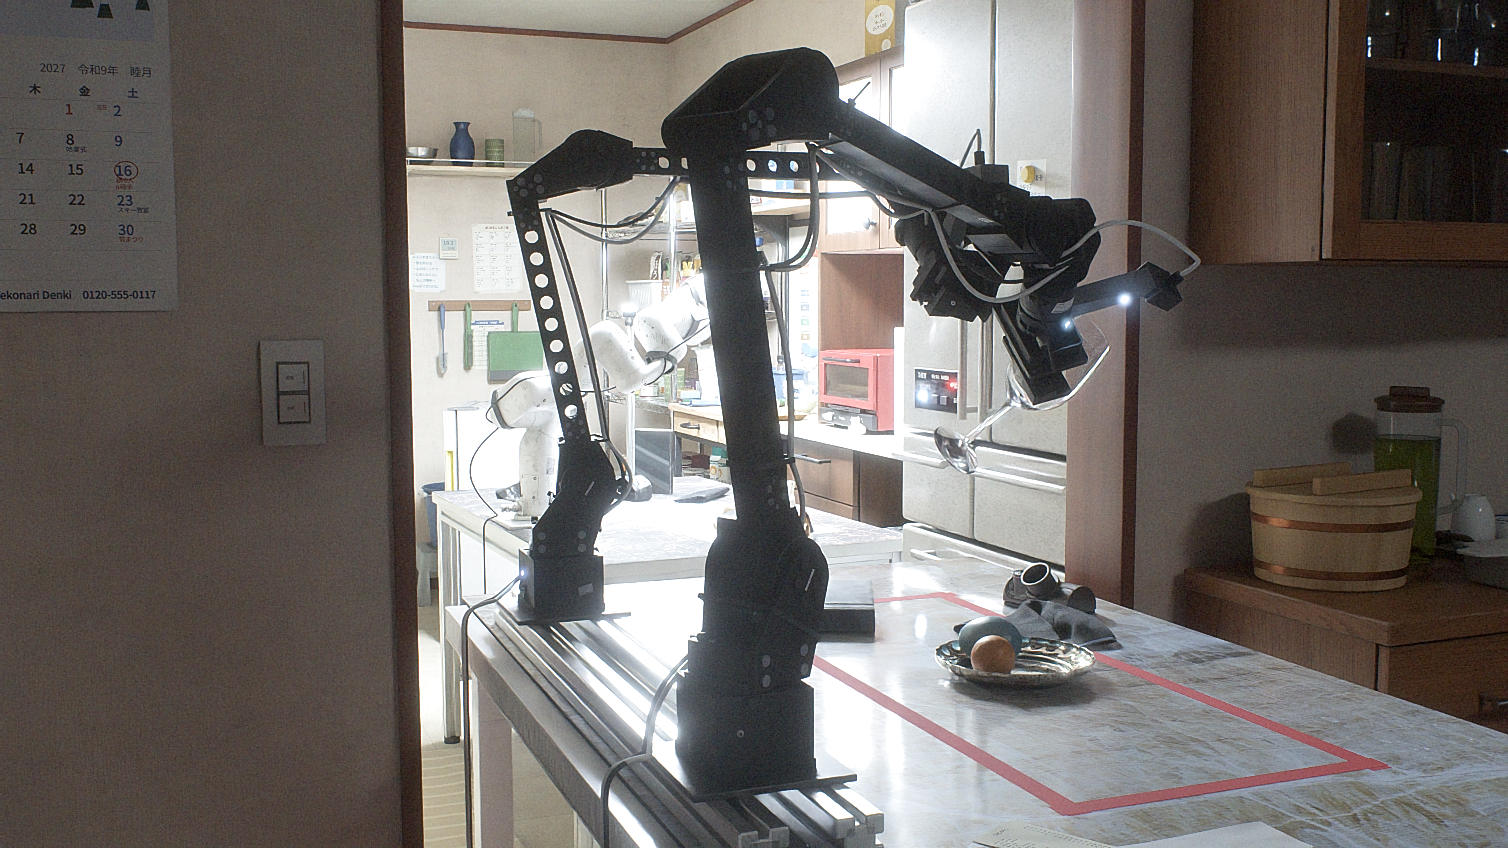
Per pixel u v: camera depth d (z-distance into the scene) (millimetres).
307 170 1637
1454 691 1820
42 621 1573
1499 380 2354
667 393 5442
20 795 1579
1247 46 1962
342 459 1679
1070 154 2357
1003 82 2537
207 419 1620
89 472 1579
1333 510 1928
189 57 1581
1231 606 2035
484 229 6230
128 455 1592
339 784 1708
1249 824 1169
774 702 1158
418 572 6202
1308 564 1954
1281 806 1214
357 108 1652
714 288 1146
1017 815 1196
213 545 1633
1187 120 2081
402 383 1685
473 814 3525
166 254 1586
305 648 1681
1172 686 1588
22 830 1583
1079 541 2183
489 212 6233
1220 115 2018
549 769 1439
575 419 1767
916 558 2814
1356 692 1560
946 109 2725
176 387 1605
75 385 1566
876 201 1847
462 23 6086
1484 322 2331
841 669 1667
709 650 1169
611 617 1753
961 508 2729
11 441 1547
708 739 1154
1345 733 1415
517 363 6261
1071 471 2196
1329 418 2226
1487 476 2362
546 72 6274
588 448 1773
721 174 1113
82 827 1606
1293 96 1885
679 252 5736
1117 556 2096
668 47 6458
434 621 5649
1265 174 1940
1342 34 1814
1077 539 2188
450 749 4027
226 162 1605
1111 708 1505
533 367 6293
